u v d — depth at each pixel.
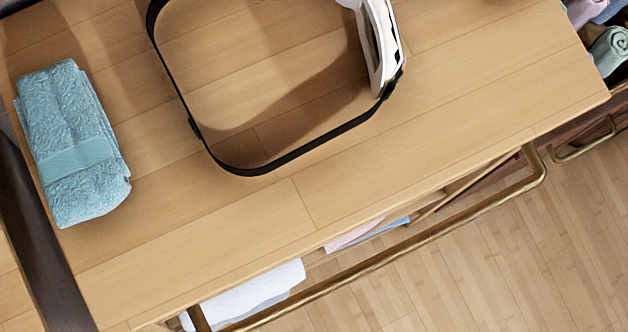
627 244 1.618
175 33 0.750
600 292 1.587
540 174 0.819
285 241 0.716
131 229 0.704
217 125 0.734
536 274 1.581
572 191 1.630
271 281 1.149
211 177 0.722
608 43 0.989
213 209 0.716
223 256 0.707
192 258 0.704
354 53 0.765
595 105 0.783
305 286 1.527
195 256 0.705
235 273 0.705
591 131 1.553
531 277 1.578
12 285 0.699
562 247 1.600
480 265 1.573
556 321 1.563
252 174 0.708
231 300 1.134
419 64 0.770
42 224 1.034
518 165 1.423
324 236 0.721
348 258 1.548
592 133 1.561
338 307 1.524
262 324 0.757
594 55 1.031
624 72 1.123
